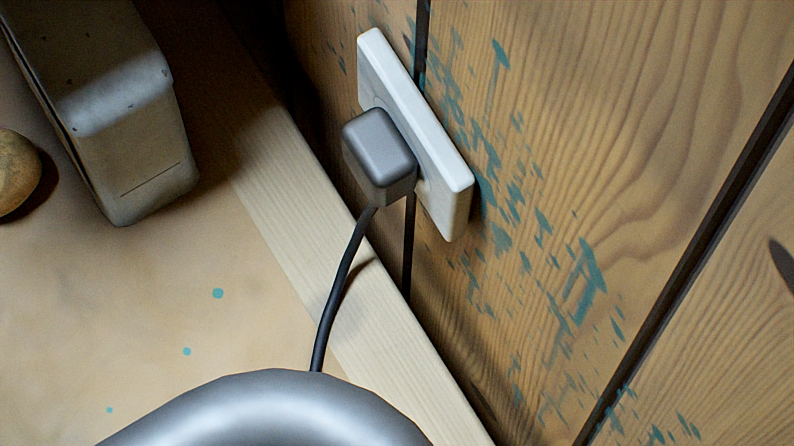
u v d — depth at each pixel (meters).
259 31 1.209
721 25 0.495
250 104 1.111
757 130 0.513
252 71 1.117
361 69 0.891
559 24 0.625
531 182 0.773
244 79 1.115
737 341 0.628
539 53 0.664
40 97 1.010
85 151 0.964
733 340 0.631
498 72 0.729
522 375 1.014
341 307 1.081
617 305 0.750
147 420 0.529
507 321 0.973
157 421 0.527
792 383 0.597
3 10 0.949
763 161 0.546
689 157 0.575
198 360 1.070
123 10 0.949
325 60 1.051
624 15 0.561
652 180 0.622
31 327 1.073
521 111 0.728
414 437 0.528
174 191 1.085
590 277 0.766
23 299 1.077
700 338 0.666
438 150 0.852
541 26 0.644
